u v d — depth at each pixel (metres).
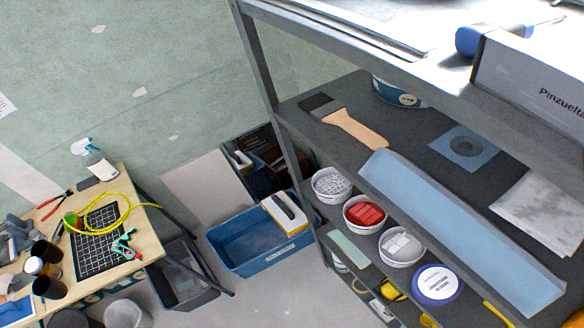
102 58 0.950
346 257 1.173
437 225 0.448
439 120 0.598
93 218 1.097
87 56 0.916
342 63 1.069
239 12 0.468
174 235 1.842
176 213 1.714
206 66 1.191
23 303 0.875
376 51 0.295
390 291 1.034
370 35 0.312
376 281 1.096
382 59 0.286
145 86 1.115
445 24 0.320
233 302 1.586
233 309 1.561
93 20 0.843
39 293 0.849
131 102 1.129
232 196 1.728
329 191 0.877
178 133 1.353
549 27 0.302
